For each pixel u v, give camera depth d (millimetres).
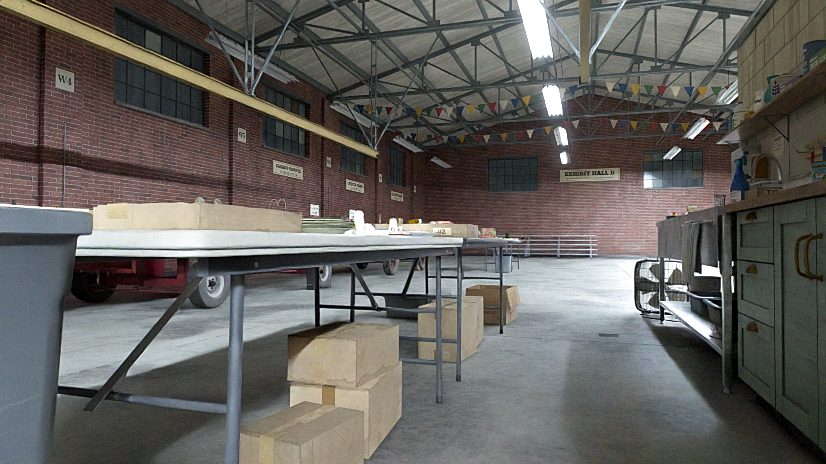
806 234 1703
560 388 2603
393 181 22617
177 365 3053
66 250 650
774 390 1971
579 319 4910
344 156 18005
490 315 4601
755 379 2190
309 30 12562
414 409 2271
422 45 14999
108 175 8878
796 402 1787
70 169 8113
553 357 3298
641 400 2411
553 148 24724
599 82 22294
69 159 8099
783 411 1883
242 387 2601
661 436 1966
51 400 648
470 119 23551
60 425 2060
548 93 11453
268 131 13670
